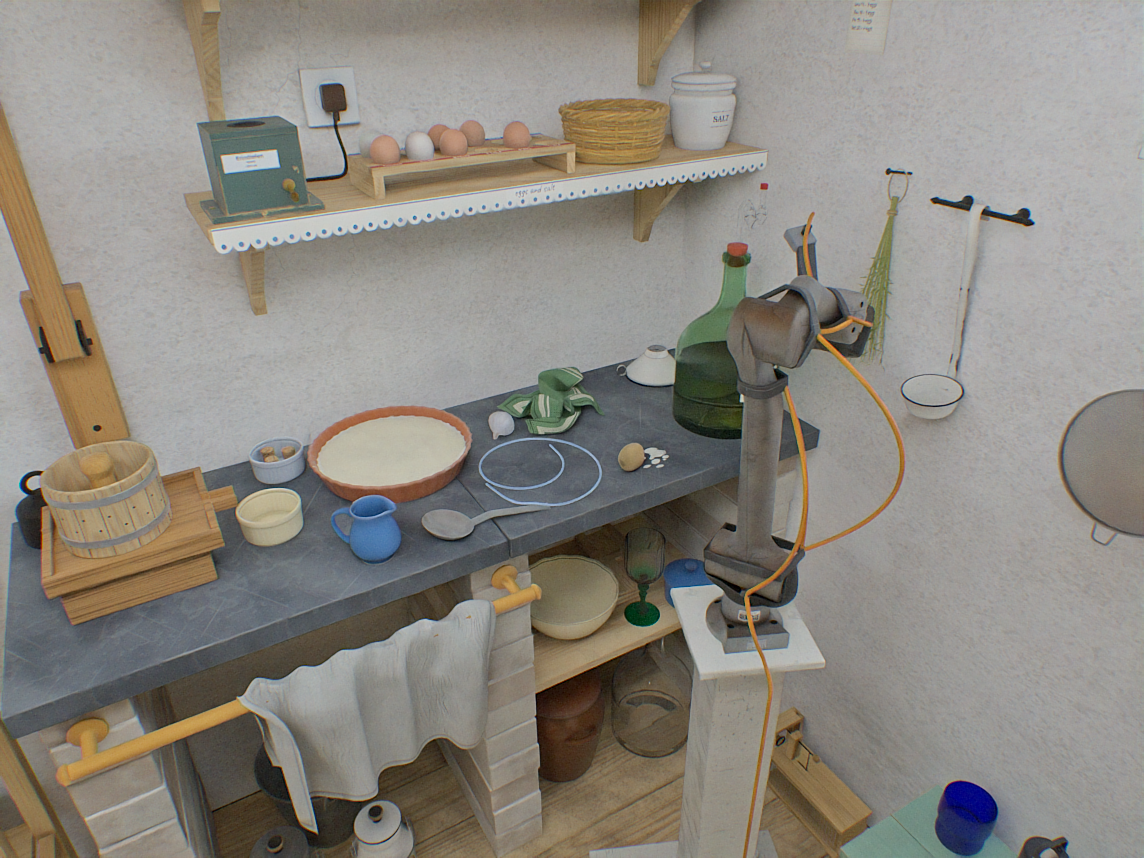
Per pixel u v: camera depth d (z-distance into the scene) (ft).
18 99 3.531
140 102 3.763
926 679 4.783
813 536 5.341
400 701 3.953
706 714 3.822
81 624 3.572
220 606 3.660
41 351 3.755
